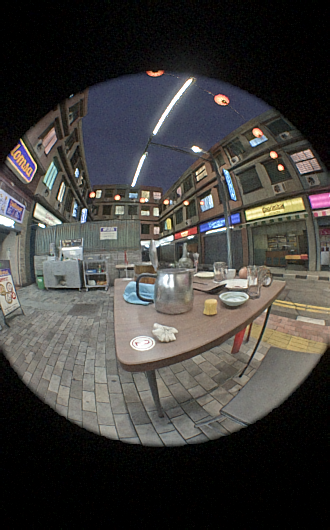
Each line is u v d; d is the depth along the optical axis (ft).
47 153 5.945
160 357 0.475
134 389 1.538
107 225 12.527
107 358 2.569
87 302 7.195
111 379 1.733
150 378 0.655
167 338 0.607
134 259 13.324
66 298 7.220
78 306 6.252
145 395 1.374
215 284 1.951
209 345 0.571
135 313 1.020
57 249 10.299
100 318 5.259
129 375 2.029
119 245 13.059
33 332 2.036
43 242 9.398
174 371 2.260
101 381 1.552
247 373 1.458
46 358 1.322
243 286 1.561
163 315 0.984
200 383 1.677
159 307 1.038
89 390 1.078
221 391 1.209
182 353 0.506
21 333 1.399
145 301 1.123
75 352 2.343
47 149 5.401
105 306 6.915
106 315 5.683
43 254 9.443
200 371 2.123
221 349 2.882
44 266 7.819
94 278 11.743
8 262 2.212
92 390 1.119
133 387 1.604
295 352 0.452
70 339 2.923
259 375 0.548
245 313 0.804
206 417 0.543
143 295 1.401
